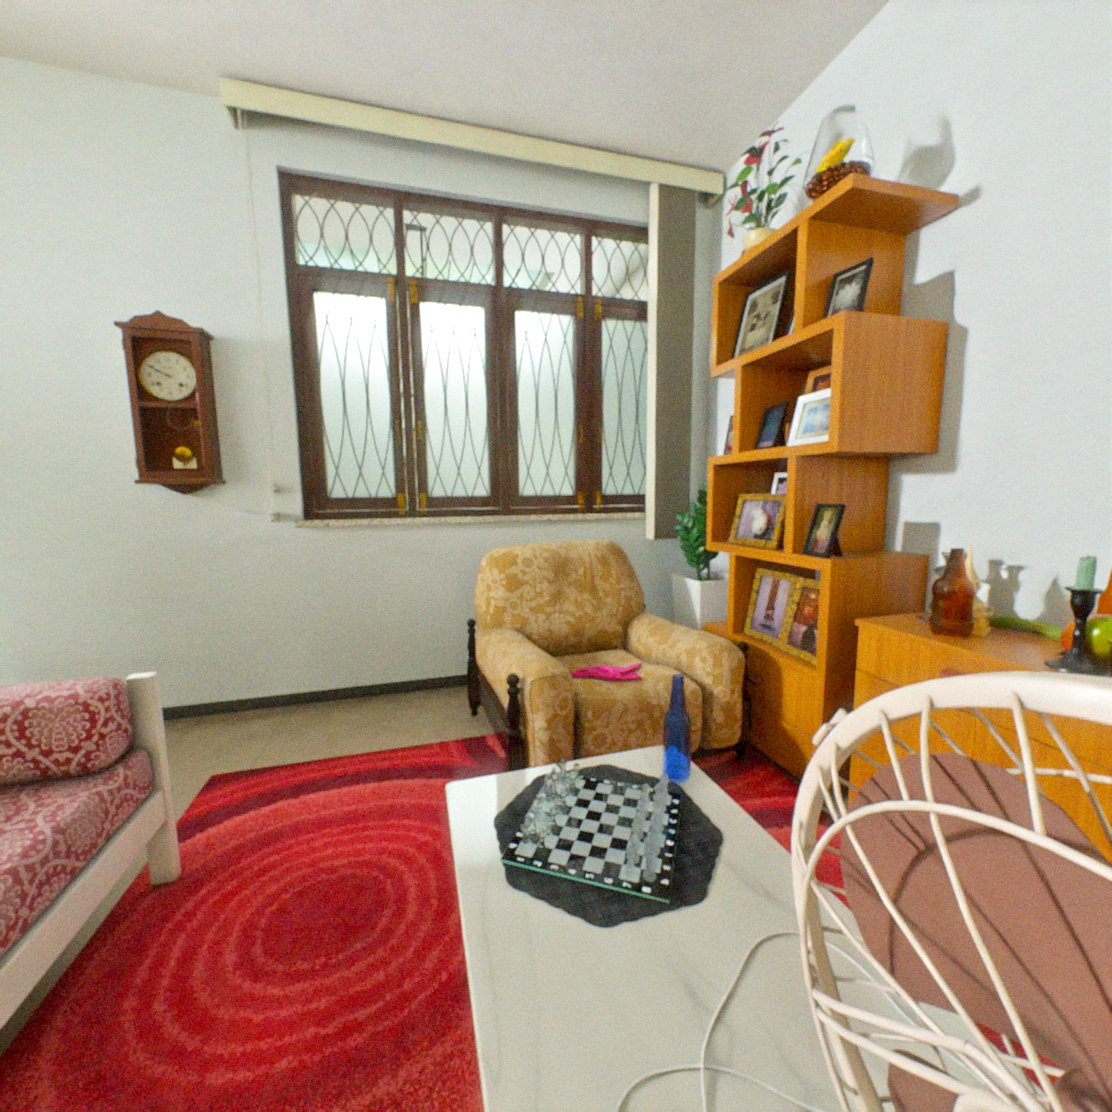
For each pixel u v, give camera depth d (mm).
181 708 2393
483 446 2710
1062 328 1349
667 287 2711
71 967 1125
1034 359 1412
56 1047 962
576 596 2311
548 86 2130
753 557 1967
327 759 1994
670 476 2852
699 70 2060
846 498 1804
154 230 2162
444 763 1953
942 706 283
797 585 1885
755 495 2064
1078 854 195
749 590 2125
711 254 2885
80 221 2091
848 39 1931
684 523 2764
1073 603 1050
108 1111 861
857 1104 358
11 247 2040
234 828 1586
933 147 1656
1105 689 217
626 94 2178
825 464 1761
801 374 2075
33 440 2129
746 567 2108
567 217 2684
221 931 1210
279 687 2508
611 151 2535
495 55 1979
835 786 327
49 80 2016
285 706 2519
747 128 2389
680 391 2799
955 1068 527
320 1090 885
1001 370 1492
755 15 1829
